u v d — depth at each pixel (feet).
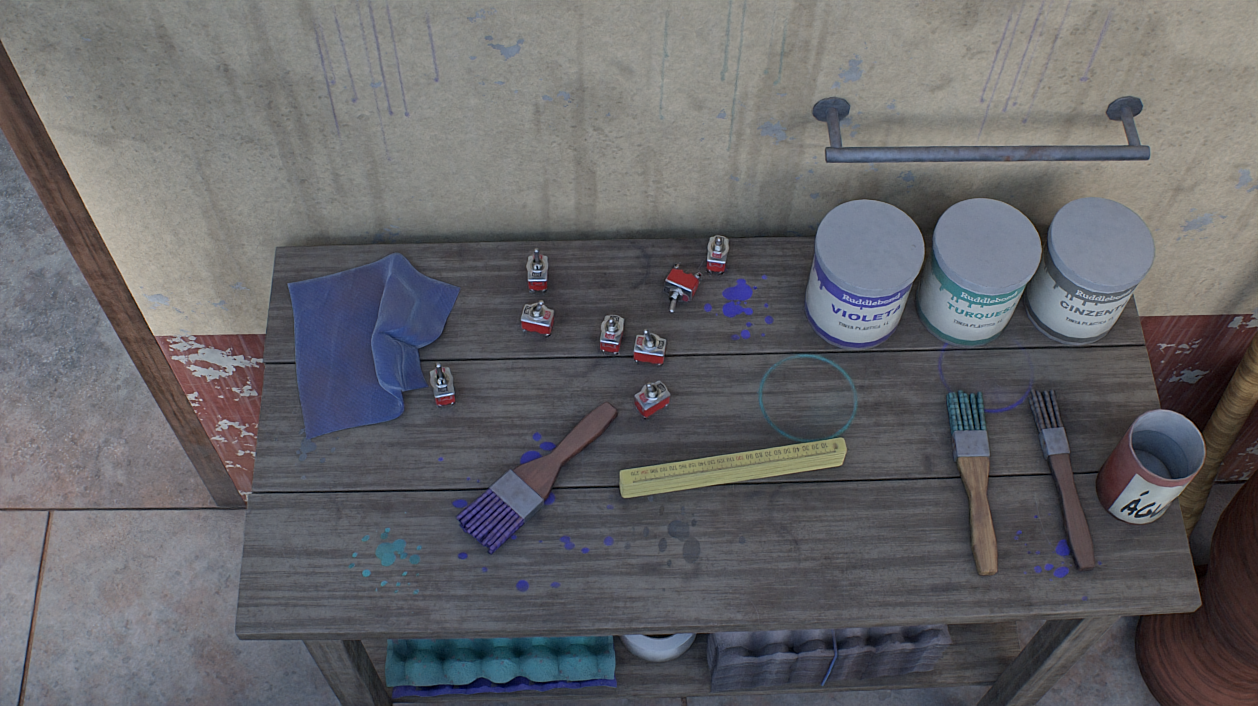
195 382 6.248
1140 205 5.270
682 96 4.662
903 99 4.703
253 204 5.105
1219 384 6.568
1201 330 6.113
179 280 5.525
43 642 7.027
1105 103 4.739
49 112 4.609
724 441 4.829
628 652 6.187
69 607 7.128
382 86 4.570
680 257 5.210
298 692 6.927
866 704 6.929
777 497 4.722
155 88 4.530
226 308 5.717
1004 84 4.645
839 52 4.493
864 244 4.739
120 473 7.525
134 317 5.755
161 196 5.041
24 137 4.716
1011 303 4.817
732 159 4.965
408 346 4.920
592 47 4.443
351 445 4.805
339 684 5.368
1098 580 4.574
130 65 4.428
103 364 7.870
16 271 8.186
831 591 4.553
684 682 6.120
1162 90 4.683
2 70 4.416
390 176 4.989
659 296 5.122
